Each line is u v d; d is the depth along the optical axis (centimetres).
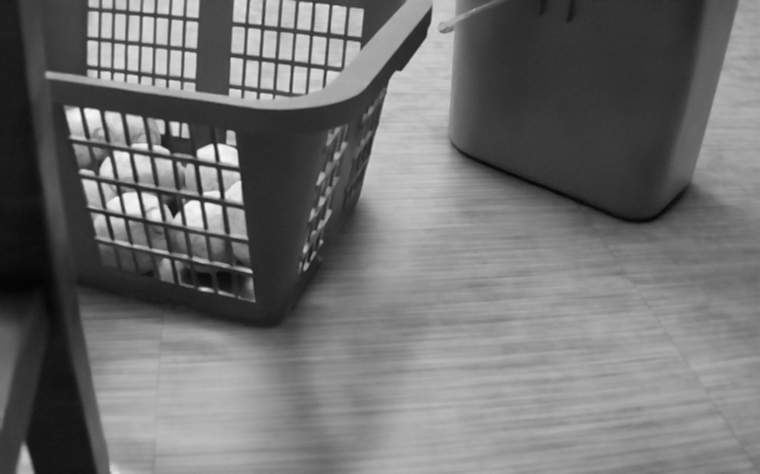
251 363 69.8
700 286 82.3
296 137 62.2
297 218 67.8
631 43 83.4
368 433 63.4
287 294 73.2
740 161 108.8
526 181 100.3
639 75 84.3
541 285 81.6
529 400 67.2
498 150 100.6
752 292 81.7
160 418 63.5
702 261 86.5
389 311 77.0
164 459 59.8
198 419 63.7
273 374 68.8
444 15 157.8
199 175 65.0
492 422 64.9
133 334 72.2
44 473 46.3
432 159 104.2
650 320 77.1
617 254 87.0
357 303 77.8
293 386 67.6
